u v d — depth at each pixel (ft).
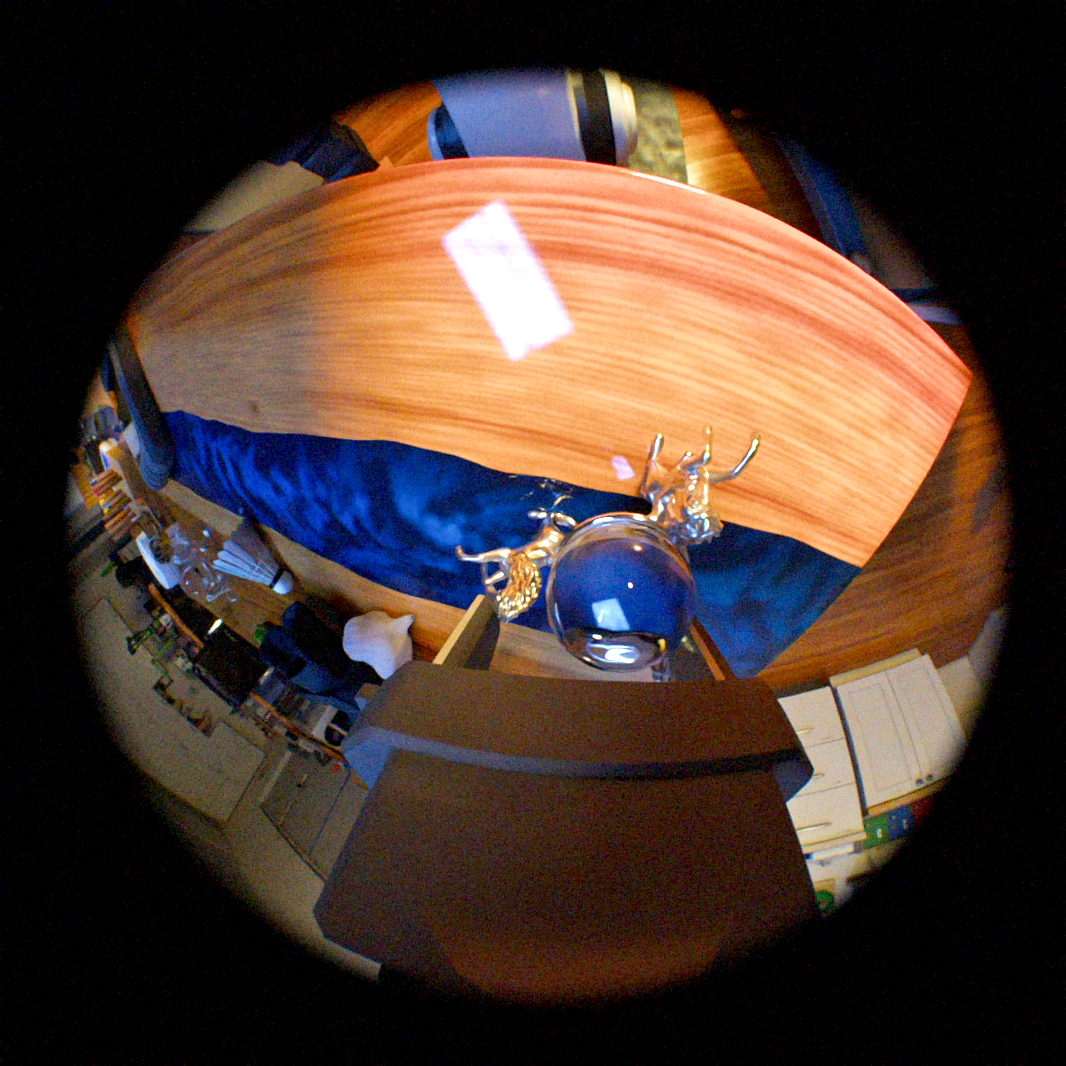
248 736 11.942
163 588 5.364
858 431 0.335
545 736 0.181
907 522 2.332
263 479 0.708
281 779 10.166
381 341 0.437
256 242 0.322
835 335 0.276
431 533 0.663
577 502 0.540
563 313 0.370
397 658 0.811
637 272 0.315
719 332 0.333
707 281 0.298
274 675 10.484
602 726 0.188
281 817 8.089
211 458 0.726
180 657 9.198
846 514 0.414
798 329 0.293
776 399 0.359
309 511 0.729
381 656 0.786
